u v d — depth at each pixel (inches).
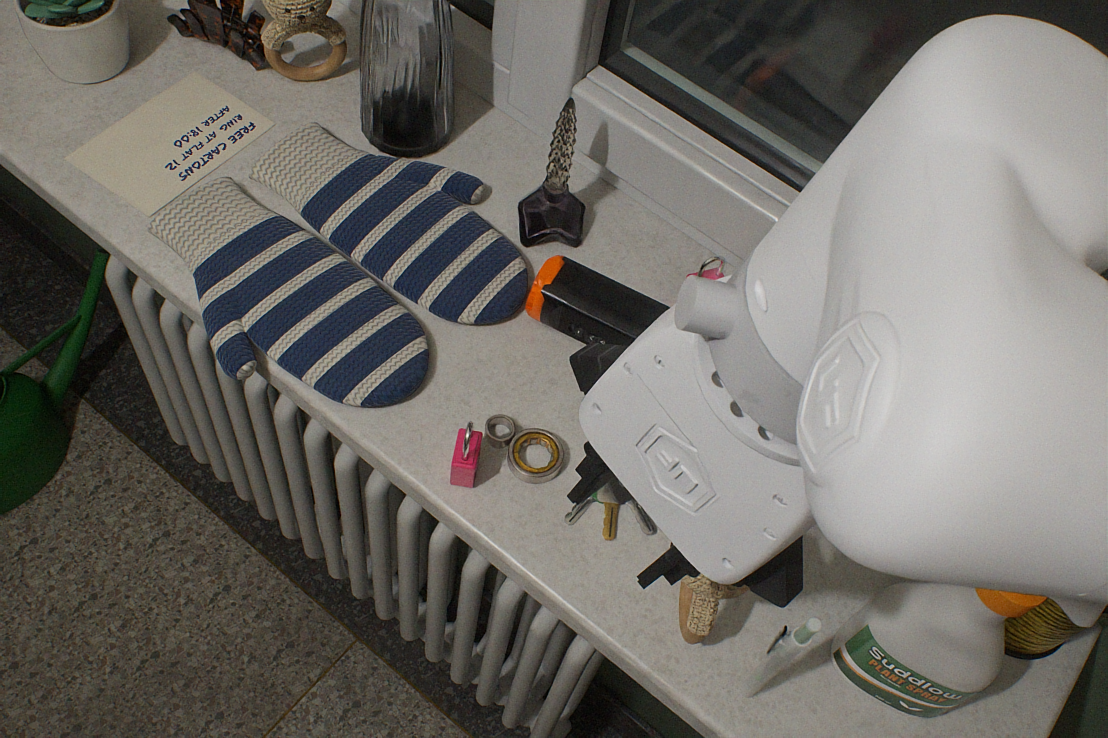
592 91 31.90
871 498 8.34
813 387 9.41
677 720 55.60
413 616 52.75
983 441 7.84
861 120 11.10
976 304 8.24
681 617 26.90
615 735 62.18
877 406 8.33
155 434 68.80
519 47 32.25
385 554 48.55
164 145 33.61
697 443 15.18
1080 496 8.05
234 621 62.92
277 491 52.88
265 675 61.47
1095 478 8.02
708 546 16.38
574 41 30.56
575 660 40.23
